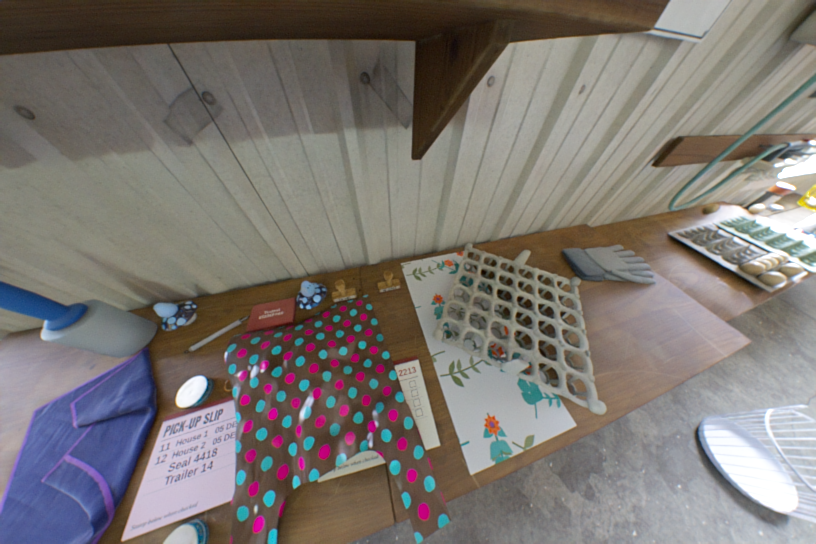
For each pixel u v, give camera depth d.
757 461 0.811
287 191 0.364
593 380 0.320
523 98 0.348
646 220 0.789
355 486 0.262
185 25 0.121
